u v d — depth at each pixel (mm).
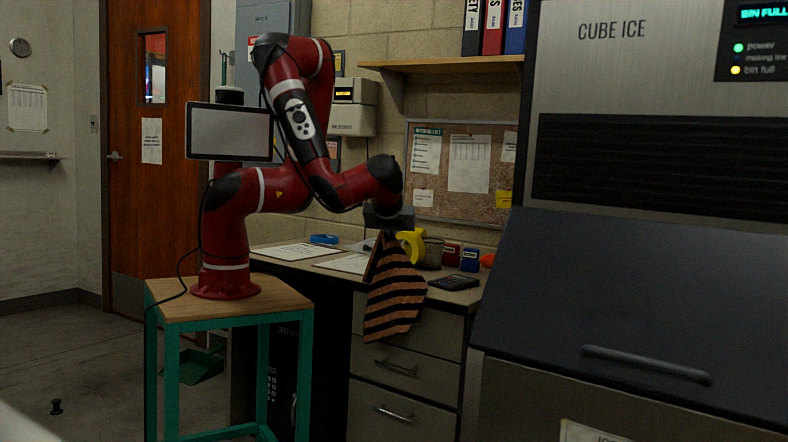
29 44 3309
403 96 2246
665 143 1226
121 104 3316
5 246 3355
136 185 3302
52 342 3021
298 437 1661
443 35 2137
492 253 2102
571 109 1338
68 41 3513
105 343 3052
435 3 2144
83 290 3712
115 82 3330
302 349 1622
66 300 3700
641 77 1249
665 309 1129
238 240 1626
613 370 1112
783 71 1105
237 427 1984
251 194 1543
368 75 2339
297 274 1838
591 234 1277
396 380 1673
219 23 2800
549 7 1346
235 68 2607
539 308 1241
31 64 3351
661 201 1244
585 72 1313
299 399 1648
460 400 1580
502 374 1260
